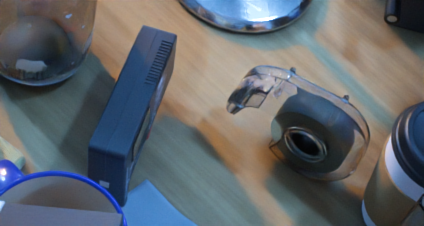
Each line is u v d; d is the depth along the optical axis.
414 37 0.763
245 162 0.668
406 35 0.762
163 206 0.635
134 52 0.628
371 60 0.741
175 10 0.729
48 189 0.530
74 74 0.679
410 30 0.766
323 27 0.749
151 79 0.615
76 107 0.665
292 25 0.744
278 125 0.645
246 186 0.658
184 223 0.628
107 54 0.694
